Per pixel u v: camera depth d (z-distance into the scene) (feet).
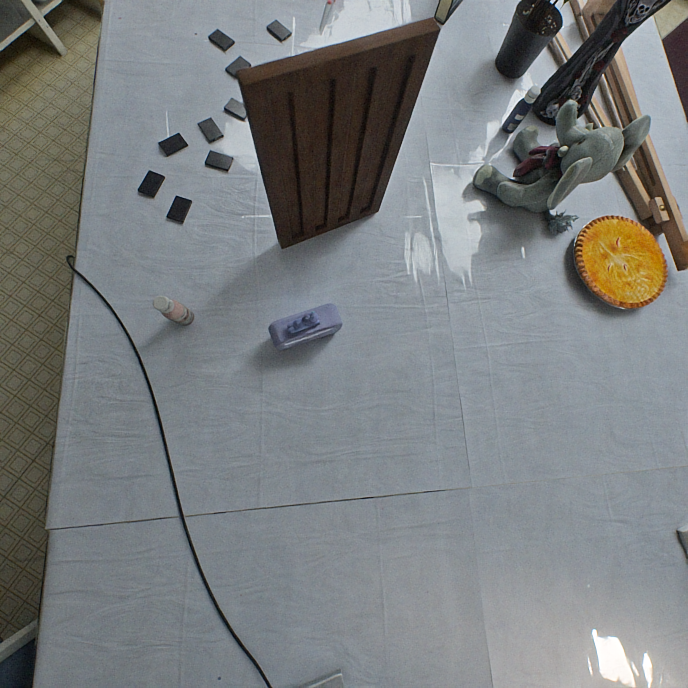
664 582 1.879
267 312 1.958
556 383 2.060
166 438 1.758
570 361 2.101
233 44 2.325
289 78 1.002
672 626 1.834
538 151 2.112
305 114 1.156
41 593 3.526
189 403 1.807
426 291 2.096
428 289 2.100
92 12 5.109
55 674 1.505
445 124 2.385
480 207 2.270
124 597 1.593
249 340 1.913
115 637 1.557
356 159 1.574
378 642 1.667
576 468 1.957
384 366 1.966
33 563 3.573
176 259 1.966
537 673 1.714
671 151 2.562
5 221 4.302
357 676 1.627
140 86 2.183
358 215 2.086
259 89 0.991
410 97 1.314
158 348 1.849
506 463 1.923
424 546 1.783
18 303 4.109
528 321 2.128
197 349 1.871
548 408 2.021
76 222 4.399
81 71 4.876
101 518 1.645
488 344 2.066
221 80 2.260
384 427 1.892
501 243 2.228
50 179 4.484
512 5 2.708
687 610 1.860
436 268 2.134
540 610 1.778
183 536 1.671
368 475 1.827
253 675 1.583
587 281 2.120
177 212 2.002
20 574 3.541
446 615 1.725
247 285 1.979
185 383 1.826
